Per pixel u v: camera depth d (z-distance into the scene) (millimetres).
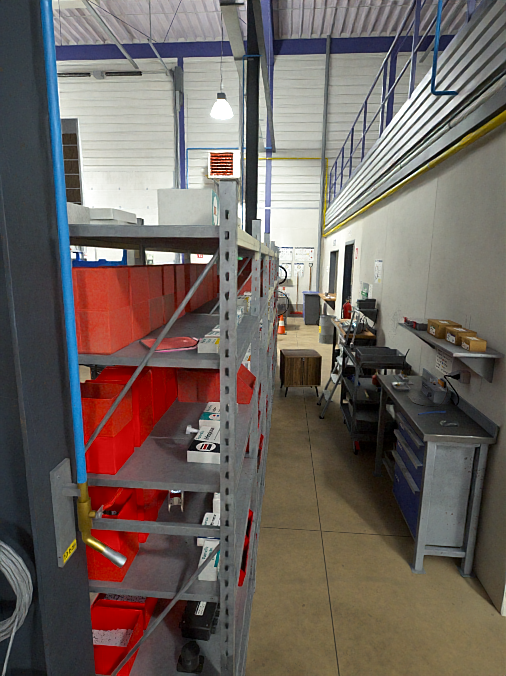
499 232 2253
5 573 873
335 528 2804
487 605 2191
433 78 2802
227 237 1004
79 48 12096
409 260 3893
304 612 2131
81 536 1114
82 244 1412
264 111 12034
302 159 12238
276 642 1961
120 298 1188
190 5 10190
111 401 1172
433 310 3223
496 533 2192
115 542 1263
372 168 5593
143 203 12781
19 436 973
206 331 1539
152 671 1392
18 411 961
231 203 974
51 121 820
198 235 1009
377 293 5213
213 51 11815
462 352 2195
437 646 1953
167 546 1460
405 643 1966
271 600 2203
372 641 1974
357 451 3812
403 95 11682
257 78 6616
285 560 2498
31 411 876
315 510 3003
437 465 2335
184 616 1537
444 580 2359
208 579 1305
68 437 1031
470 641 1981
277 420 4681
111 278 1124
